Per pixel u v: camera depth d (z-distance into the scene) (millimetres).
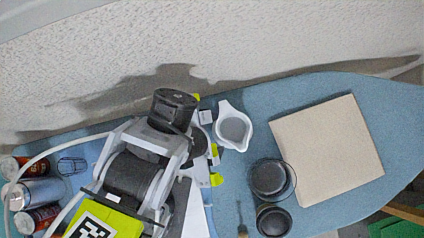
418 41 631
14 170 507
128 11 248
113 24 263
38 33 234
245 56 476
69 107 509
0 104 378
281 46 465
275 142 616
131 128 345
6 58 255
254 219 602
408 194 1175
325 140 594
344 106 603
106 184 306
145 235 406
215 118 530
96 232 274
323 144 594
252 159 614
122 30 281
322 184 587
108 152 313
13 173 506
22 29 158
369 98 620
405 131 610
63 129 690
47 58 290
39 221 511
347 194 601
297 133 596
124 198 304
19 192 463
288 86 627
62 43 269
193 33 335
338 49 563
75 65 333
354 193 601
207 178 467
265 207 535
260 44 432
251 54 473
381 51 667
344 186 585
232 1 277
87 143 625
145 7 249
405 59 870
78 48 291
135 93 538
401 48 678
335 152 593
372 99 620
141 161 322
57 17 161
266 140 617
